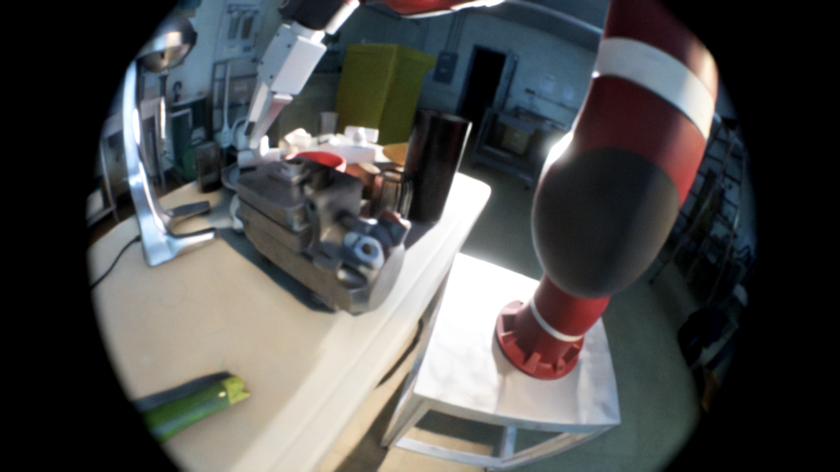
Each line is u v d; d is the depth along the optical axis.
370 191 0.483
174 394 0.128
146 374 0.119
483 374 0.389
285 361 0.221
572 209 0.156
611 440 0.706
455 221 0.537
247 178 0.241
